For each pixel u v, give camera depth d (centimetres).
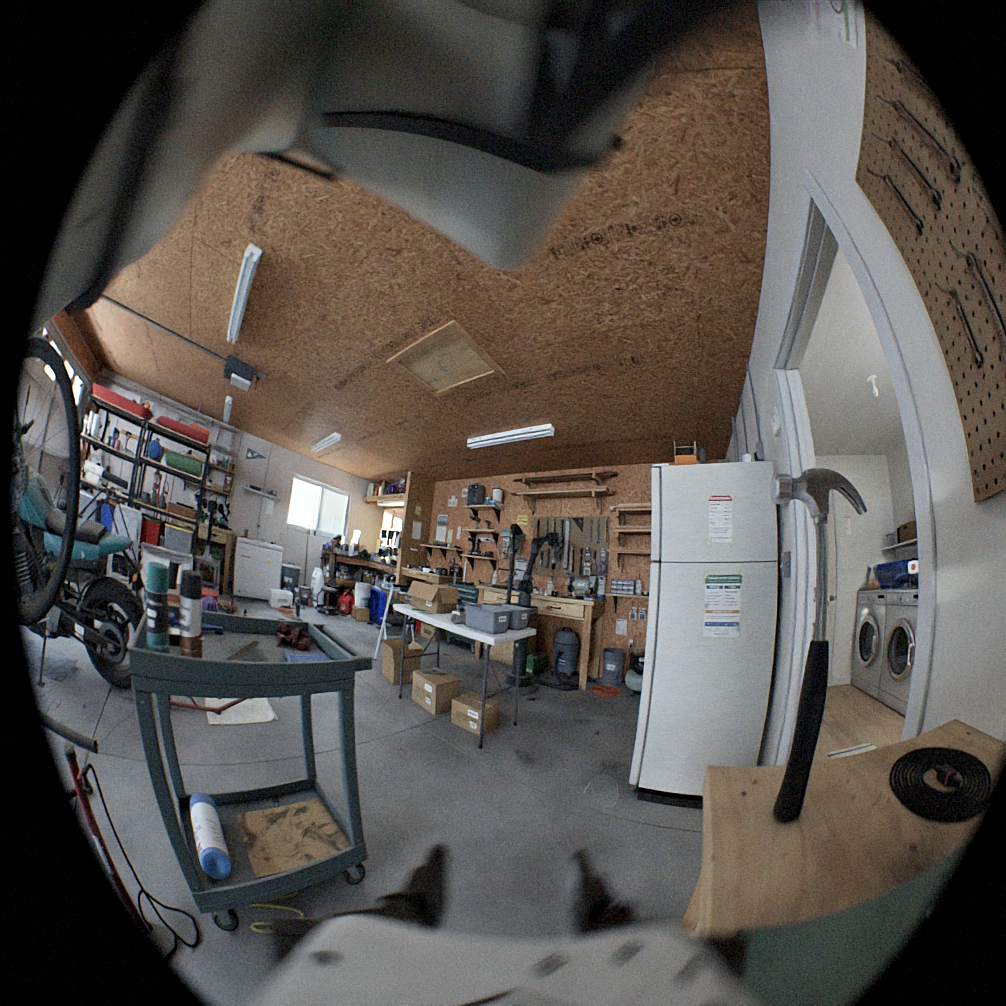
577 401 270.2
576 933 6.3
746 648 120.8
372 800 105.5
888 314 26.1
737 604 128.0
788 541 114.7
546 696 295.8
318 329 181.5
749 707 112.4
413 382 259.6
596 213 108.4
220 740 79.3
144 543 130.6
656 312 157.7
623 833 105.4
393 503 607.4
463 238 9.1
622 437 327.1
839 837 8.6
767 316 116.0
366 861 68.8
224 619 60.9
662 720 135.7
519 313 176.8
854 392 145.9
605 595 386.0
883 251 20.8
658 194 92.3
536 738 206.7
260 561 369.1
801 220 52.0
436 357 224.1
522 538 451.5
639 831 105.1
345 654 75.5
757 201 75.4
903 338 22.8
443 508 572.2
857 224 26.4
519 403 285.1
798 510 104.5
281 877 31.8
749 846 14.6
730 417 245.0
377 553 585.2
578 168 6.0
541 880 79.5
